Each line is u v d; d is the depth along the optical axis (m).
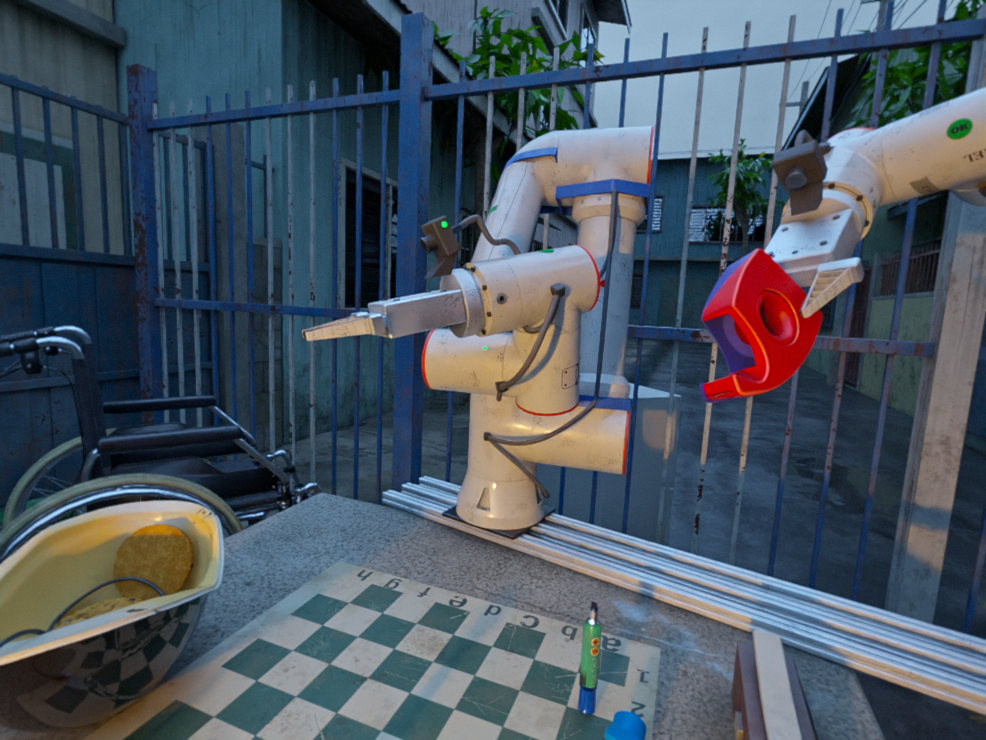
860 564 1.581
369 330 0.452
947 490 1.451
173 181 2.467
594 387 0.748
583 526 0.827
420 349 2.087
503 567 0.727
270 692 0.479
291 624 0.579
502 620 0.605
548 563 0.744
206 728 0.437
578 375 0.603
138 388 2.720
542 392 0.586
